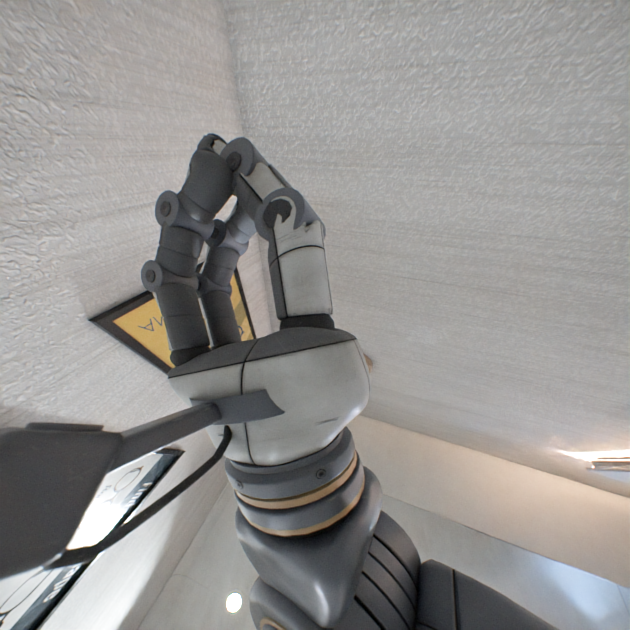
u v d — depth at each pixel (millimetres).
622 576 1042
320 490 68
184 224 80
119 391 382
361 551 69
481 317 555
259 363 64
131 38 220
